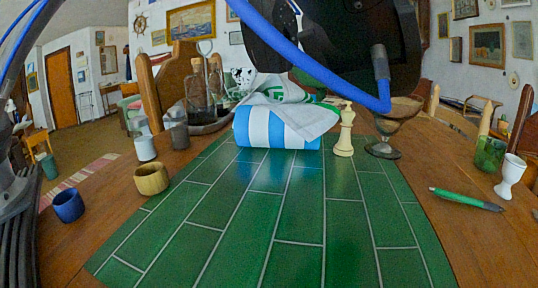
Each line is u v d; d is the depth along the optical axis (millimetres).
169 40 2742
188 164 310
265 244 171
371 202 219
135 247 153
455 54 1412
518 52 578
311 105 323
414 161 311
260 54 328
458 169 275
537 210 124
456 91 1501
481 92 1113
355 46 117
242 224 194
